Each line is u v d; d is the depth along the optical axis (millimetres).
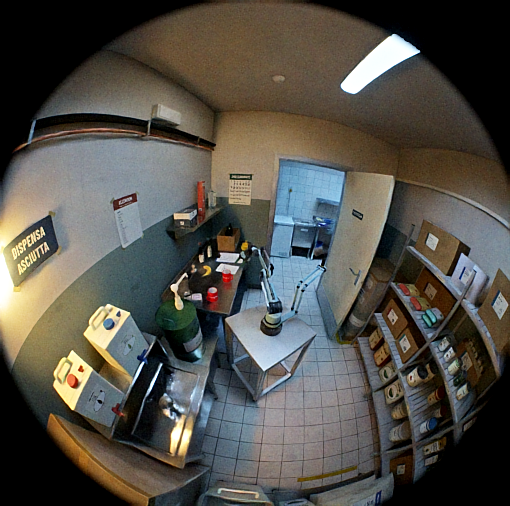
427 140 723
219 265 1831
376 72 261
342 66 385
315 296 2830
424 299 1018
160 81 520
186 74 586
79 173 365
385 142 1433
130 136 588
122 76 231
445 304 777
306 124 1553
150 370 844
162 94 628
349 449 738
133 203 815
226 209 2265
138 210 877
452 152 505
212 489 295
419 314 941
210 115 1476
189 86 790
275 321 1066
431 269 821
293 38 231
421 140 814
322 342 2004
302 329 1167
